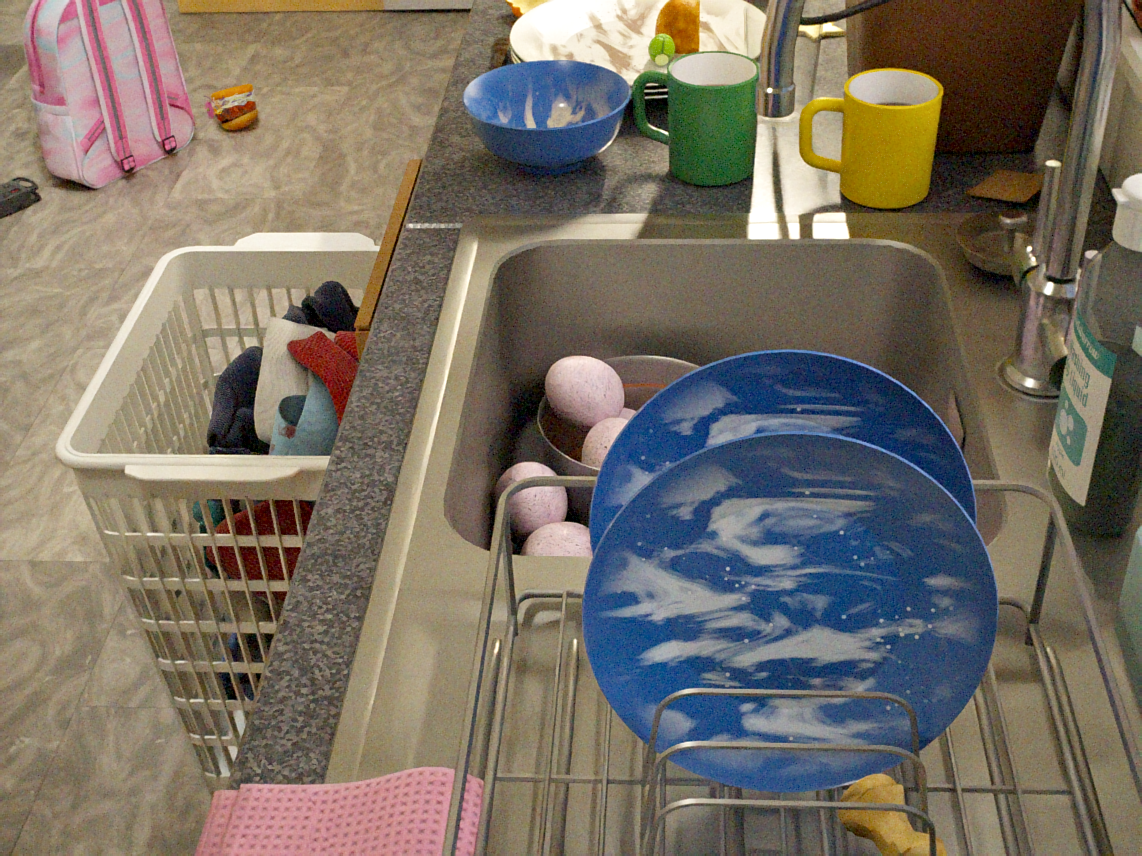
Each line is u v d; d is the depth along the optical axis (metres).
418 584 0.921
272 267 1.921
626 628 0.738
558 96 1.423
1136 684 0.816
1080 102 0.944
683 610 0.739
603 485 0.776
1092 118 0.946
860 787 0.721
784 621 0.738
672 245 1.258
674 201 1.315
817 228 1.263
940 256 1.217
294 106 3.724
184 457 1.559
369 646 0.877
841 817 0.726
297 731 0.830
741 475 0.701
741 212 1.294
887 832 0.709
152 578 1.684
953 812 0.773
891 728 0.748
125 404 1.745
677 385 0.751
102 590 2.297
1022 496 0.968
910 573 0.721
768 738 0.759
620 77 1.377
